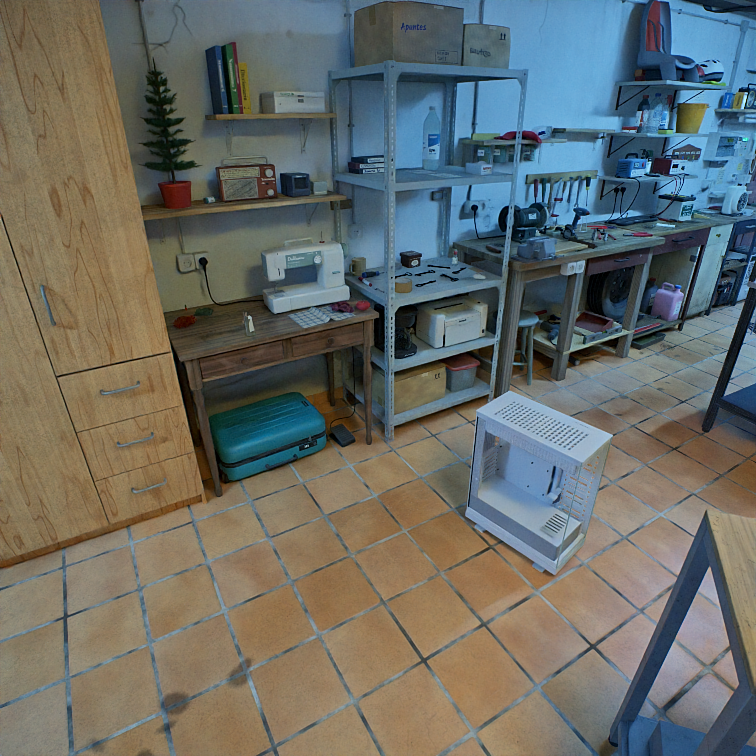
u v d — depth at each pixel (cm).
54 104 140.2
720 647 162.0
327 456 258.1
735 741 71.9
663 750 113.6
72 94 141.5
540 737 139.2
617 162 353.6
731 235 400.5
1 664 157.3
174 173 213.8
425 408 275.7
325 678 155.4
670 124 366.6
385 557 199.0
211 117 201.5
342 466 250.7
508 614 175.4
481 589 185.0
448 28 199.3
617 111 333.2
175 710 146.1
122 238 164.1
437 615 175.4
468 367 284.3
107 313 171.2
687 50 344.0
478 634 168.6
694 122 340.9
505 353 290.1
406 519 217.8
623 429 278.2
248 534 210.1
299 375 289.7
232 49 189.7
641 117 327.2
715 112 388.2
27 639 165.6
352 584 187.5
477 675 155.9
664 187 393.6
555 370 327.1
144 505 208.9
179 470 210.8
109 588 185.1
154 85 185.3
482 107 278.5
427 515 219.8
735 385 321.9
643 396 310.2
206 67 203.3
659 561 195.2
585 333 344.3
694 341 384.8
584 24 290.3
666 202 371.0
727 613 79.9
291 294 230.6
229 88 196.5
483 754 135.6
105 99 146.1
